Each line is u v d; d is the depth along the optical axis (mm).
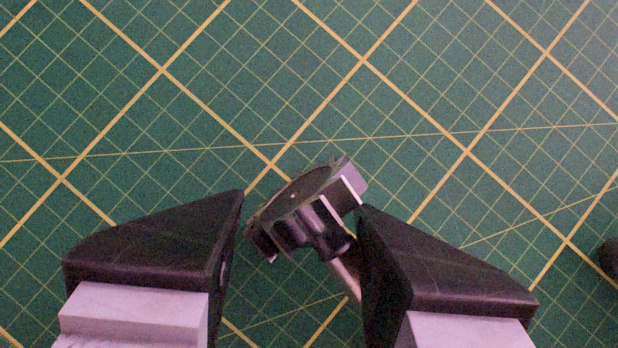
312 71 141
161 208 134
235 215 106
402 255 89
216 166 137
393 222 115
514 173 144
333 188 104
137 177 134
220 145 137
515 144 145
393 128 142
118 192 134
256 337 134
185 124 137
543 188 145
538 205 144
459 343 69
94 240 76
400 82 143
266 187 137
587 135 148
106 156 134
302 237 102
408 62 144
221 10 140
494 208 143
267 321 135
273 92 140
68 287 71
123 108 135
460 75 145
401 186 141
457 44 146
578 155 147
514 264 142
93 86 135
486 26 147
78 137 134
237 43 140
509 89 146
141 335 65
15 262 130
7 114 132
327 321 136
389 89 143
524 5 149
